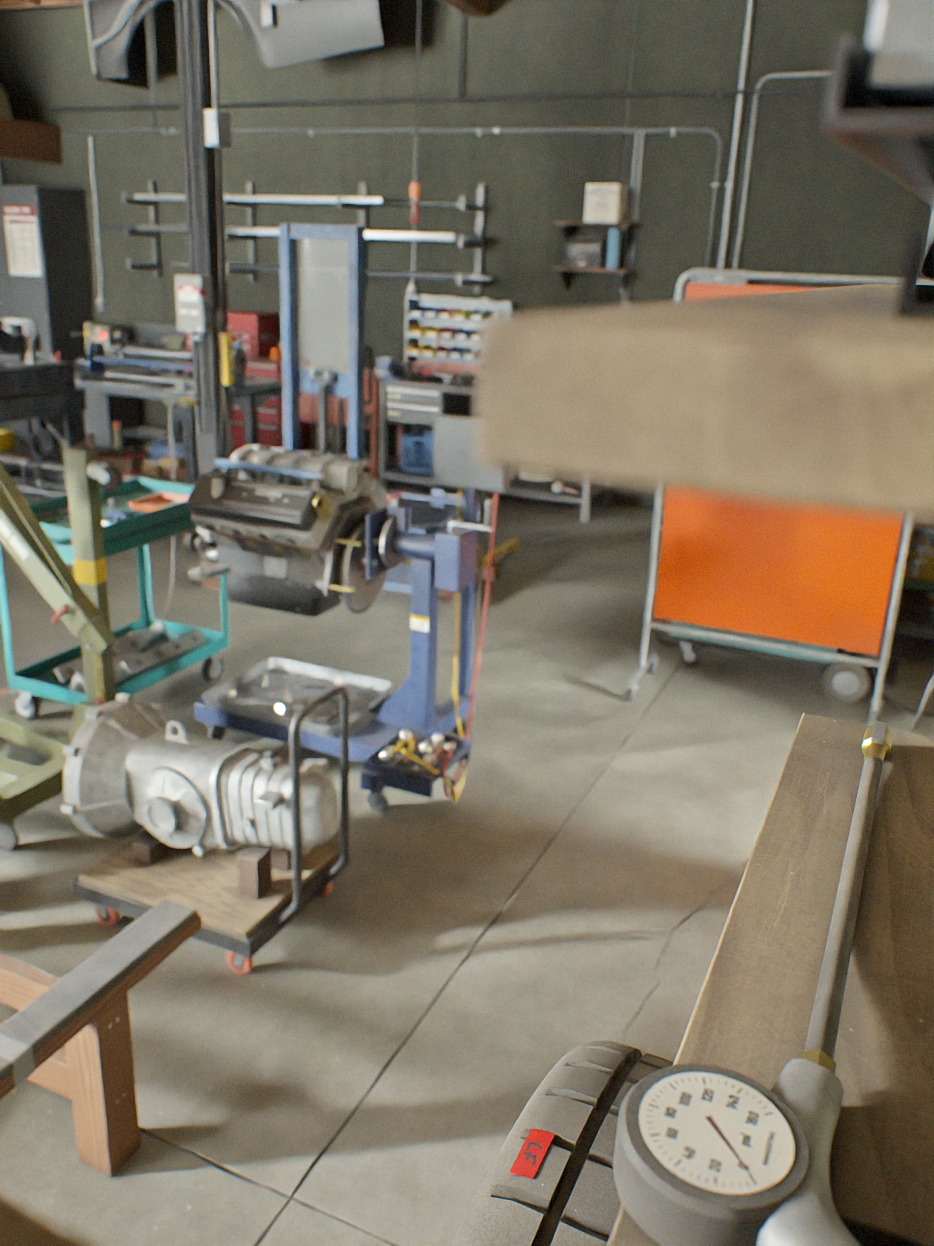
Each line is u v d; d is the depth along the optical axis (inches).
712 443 4.73
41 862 126.79
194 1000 104.56
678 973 111.26
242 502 138.00
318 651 197.00
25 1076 73.02
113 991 80.54
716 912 122.02
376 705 161.01
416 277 319.91
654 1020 104.22
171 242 366.51
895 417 4.38
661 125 288.56
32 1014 76.20
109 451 314.47
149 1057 97.01
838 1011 17.05
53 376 242.78
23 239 364.30
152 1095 92.68
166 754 111.73
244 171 346.58
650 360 4.74
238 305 362.35
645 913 121.33
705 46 278.40
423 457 326.87
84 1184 83.67
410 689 147.74
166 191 361.43
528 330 4.95
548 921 119.18
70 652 170.76
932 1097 16.10
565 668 193.32
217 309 212.31
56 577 120.24
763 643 174.71
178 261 367.54
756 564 171.76
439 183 319.78
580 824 139.97
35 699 162.42
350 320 249.87
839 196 275.22
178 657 174.64
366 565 141.27
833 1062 15.77
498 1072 96.80
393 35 312.71
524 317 5.16
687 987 109.16
